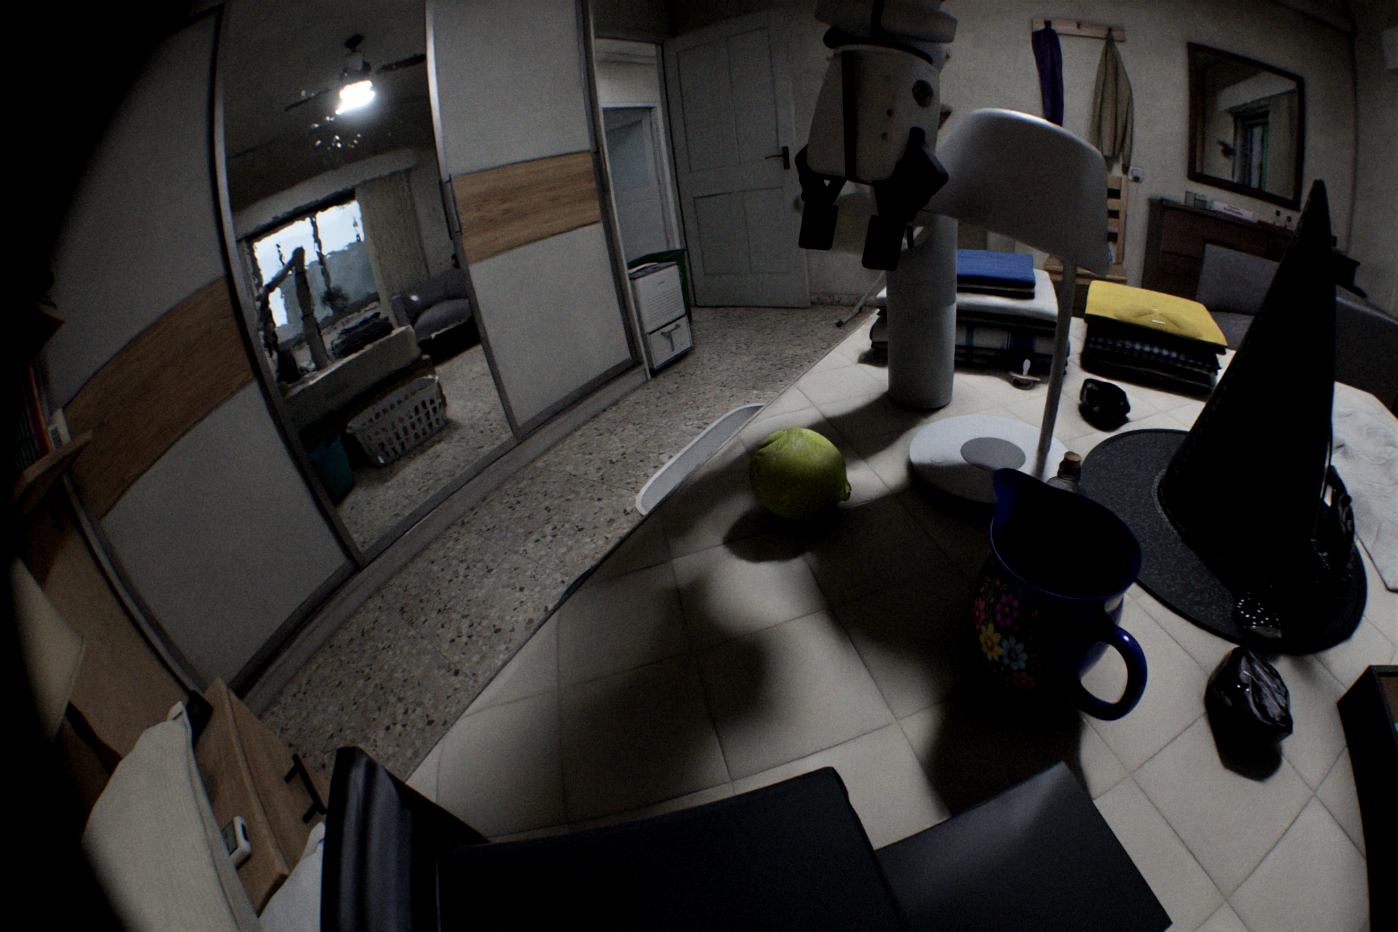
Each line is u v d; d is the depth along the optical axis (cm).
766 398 211.2
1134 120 186.6
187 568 60.0
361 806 6.4
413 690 96.9
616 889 7.5
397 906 5.3
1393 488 44.9
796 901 7.4
